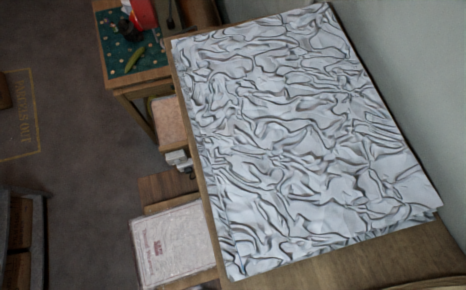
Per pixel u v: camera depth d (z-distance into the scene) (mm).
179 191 1290
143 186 1297
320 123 341
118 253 1981
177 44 372
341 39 383
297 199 309
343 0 429
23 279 1775
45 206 2087
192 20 1622
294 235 297
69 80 2444
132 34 1479
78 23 2648
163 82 1494
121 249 1990
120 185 2142
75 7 2708
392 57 358
